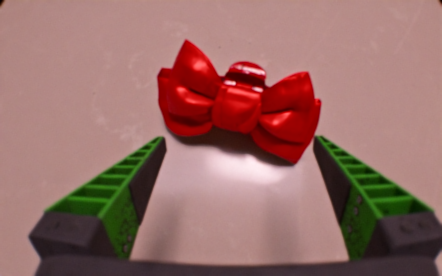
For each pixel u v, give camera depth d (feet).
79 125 0.856
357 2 0.992
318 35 0.937
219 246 0.744
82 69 0.919
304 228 0.752
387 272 0.164
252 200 0.779
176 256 0.738
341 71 0.892
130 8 0.995
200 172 0.805
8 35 1.007
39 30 0.994
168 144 0.831
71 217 0.257
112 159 0.821
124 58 0.924
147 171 0.400
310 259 0.726
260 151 0.819
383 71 0.893
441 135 0.820
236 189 0.789
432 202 0.754
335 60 0.905
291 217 0.762
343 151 0.408
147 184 0.398
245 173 0.801
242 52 0.918
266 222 0.760
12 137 0.852
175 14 0.975
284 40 0.930
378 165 0.797
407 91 0.870
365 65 0.900
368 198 0.275
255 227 0.757
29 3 1.063
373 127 0.833
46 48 0.959
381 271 0.166
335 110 0.851
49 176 0.809
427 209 0.245
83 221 0.252
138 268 0.182
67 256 0.193
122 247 0.305
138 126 0.849
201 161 0.814
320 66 0.898
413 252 0.213
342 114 0.847
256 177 0.797
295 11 0.971
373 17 0.969
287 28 0.946
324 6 0.980
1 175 0.812
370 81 0.881
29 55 0.956
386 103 0.857
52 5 1.037
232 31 0.944
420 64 0.905
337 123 0.839
